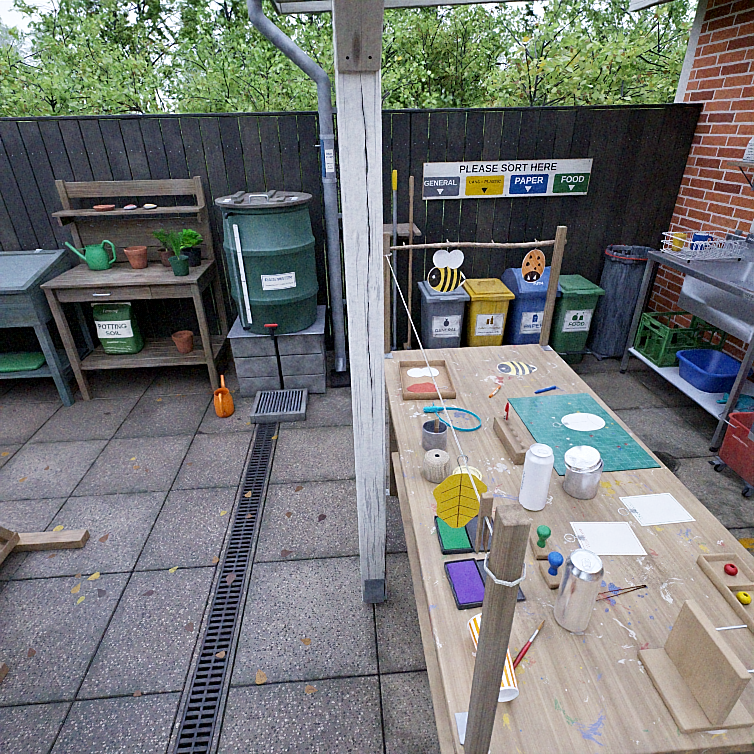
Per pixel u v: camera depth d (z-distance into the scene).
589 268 3.679
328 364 3.648
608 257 3.386
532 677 0.837
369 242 1.148
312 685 1.555
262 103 6.543
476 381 1.799
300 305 2.964
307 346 3.084
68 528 2.191
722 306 2.499
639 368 3.490
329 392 3.263
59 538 2.079
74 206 3.205
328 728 1.443
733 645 0.880
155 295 2.946
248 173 3.186
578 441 1.443
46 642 1.704
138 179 3.155
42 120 2.997
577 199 3.426
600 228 3.537
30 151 3.034
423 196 3.322
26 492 2.416
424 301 3.399
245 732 1.438
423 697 1.516
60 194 3.059
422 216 3.402
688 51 3.299
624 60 5.278
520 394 1.707
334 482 2.439
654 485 1.269
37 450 2.733
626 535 1.116
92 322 3.593
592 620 0.930
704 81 3.167
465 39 11.292
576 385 1.757
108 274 3.018
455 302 3.236
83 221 3.159
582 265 3.663
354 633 1.712
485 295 3.234
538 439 1.456
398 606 1.804
